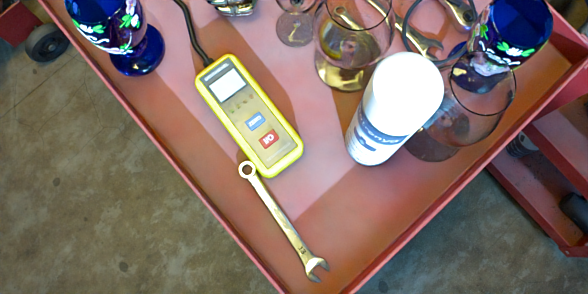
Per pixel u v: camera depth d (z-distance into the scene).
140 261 1.363
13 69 1.481
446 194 0.590
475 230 1.380
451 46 0.652
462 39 0.654
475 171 0.566
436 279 1.352
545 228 1.249
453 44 0.652
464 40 0.653
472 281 1.351
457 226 1.382
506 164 1.299
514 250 1.368
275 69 0.645
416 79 0.413
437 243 1.373
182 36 0.655
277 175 0.616
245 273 1.357
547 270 1.356
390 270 1.358
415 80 0.413
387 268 1.359
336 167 0.618
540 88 0.640
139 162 1.421
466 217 1.387
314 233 0.602
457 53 0.628
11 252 1.368
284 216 0.600
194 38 0.634
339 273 0.592
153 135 0.595
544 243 1.371
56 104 1.457
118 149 1.429
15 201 1.397
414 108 0.408
